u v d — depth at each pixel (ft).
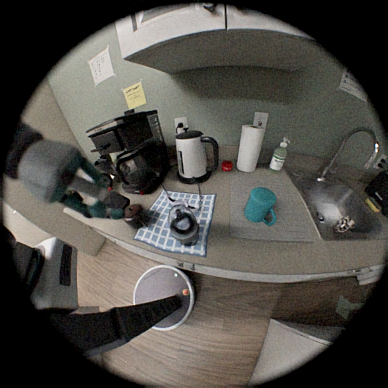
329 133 1.219
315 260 0.728
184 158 1.432
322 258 0.720
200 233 1.091
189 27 0.350
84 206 0.370
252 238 0.983
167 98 1.543
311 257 0.758
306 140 1.482
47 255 0.396
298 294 2.222
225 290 2.731
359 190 1.254
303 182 1.670
